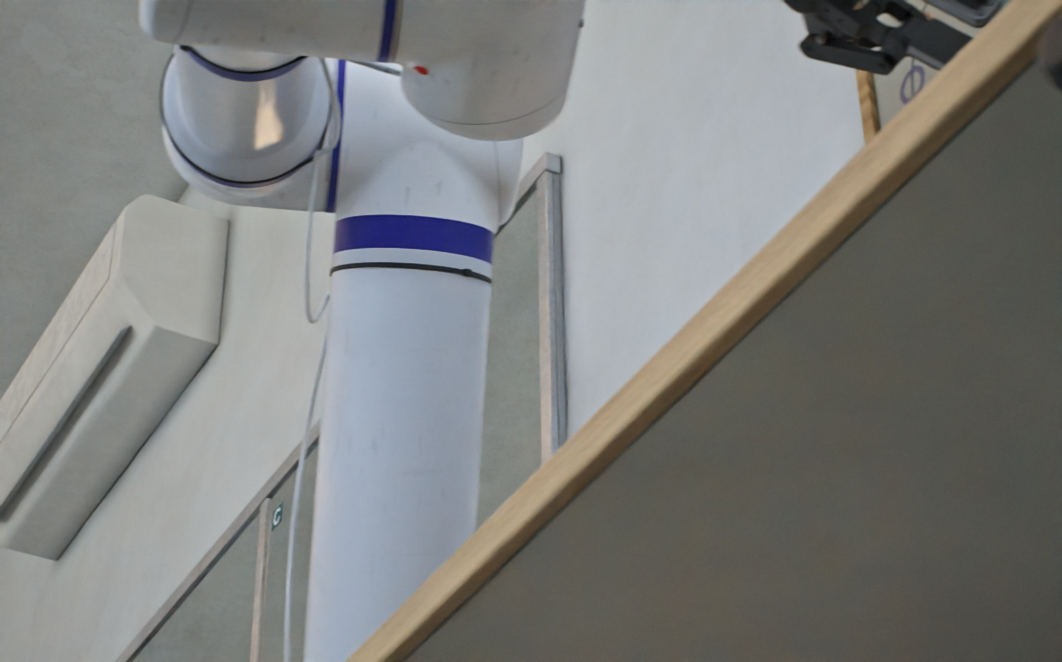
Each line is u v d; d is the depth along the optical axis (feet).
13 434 14.713
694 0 8.992
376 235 5.918
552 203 9.562
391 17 4.139
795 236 3.224
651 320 8.527
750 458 3.612
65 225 15.499
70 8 13.839
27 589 15.967
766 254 3.284
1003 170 3.057
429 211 5.914
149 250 13.601
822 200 3.185
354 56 4.233
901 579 3.921
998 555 3.861
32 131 14.729
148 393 13.873
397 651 4.101
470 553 3.911
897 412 3.514
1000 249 3.193
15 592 16.258
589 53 9.778
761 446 3.585
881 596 3.967
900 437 3.569
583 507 3.722
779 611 4.005
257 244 13.377
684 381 3.438
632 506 3.722
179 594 12.514
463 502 5.905
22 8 13.833
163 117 5.686
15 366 16.803
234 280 13.588
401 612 4.107
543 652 4.114
